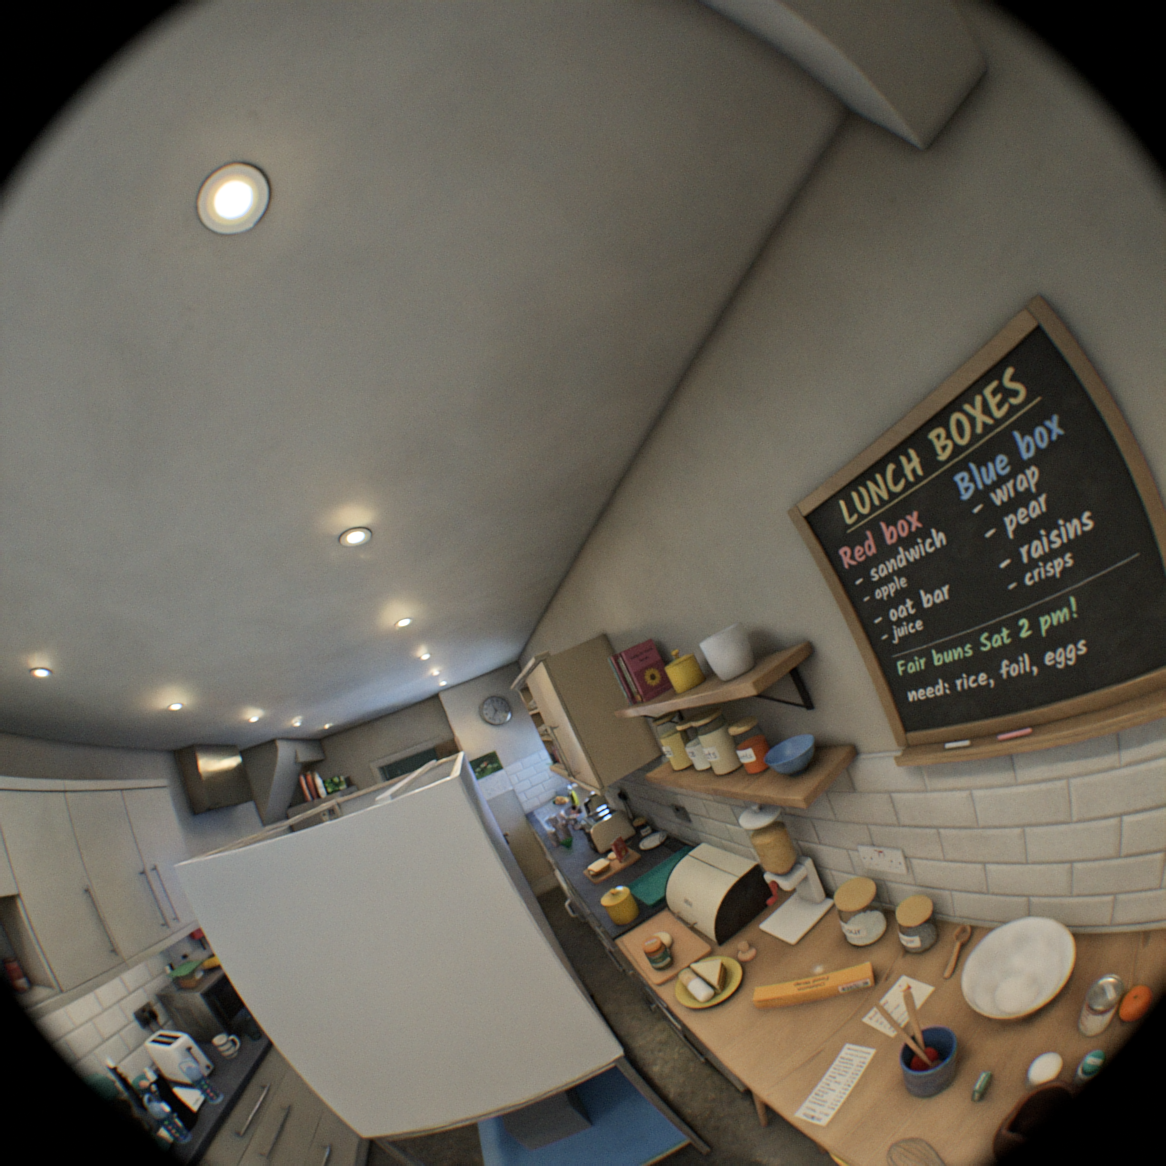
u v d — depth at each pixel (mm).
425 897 673
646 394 912
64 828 409
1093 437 211
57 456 217
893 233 348
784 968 681
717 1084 735
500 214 373
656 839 1953
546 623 2733
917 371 431
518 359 645
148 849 830
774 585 871
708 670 1213
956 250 280
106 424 264
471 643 2555
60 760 621
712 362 803
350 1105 303
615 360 753
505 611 2198
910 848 611
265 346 370
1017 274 220
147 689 876
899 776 636
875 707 684
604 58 194
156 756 1396
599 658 1807
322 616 1179
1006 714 406
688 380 891
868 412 537
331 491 708
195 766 1638
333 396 516
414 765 4587
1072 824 261
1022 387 286
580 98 243
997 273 246
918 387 440
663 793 1831
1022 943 249
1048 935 204
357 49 104
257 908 515
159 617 661
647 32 162
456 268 425
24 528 213
